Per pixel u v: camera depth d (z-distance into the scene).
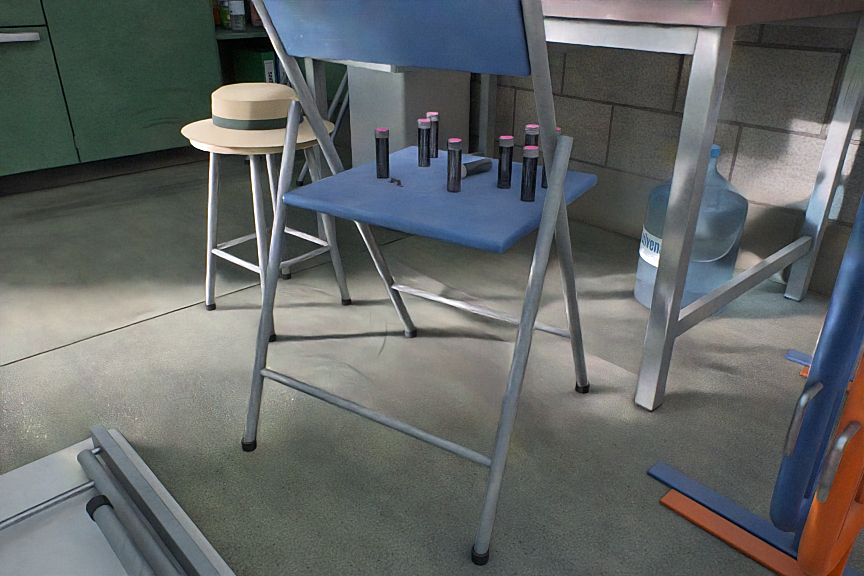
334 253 1.618
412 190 1.059
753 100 1.731
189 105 2.737
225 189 2.552
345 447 1.184
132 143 2.635
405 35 0.846
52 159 2.463
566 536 1.002
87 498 1.023
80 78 2.438
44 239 2.076
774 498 0.790
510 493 1.083
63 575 0.895
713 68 1.000
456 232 0.895
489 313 1.294
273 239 1.108
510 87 2.318
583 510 1.050
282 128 1.407
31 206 2.358
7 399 1.314
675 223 1.122
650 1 1.008
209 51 2.721
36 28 2.299
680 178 1.091
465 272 1.867
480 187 1.076
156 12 2.538
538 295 0.886
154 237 2.097
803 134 1.667
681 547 0.985
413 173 1.147
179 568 0.904
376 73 2.271
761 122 1.732
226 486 1.095
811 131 1.651
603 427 1.240
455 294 1.741
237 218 2.259
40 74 2.350
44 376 1.387
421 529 1.013
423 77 2.239
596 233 2.147
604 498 1.074
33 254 1.969
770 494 1.086
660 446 1.192
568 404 1.304
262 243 1.449
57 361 1.439
